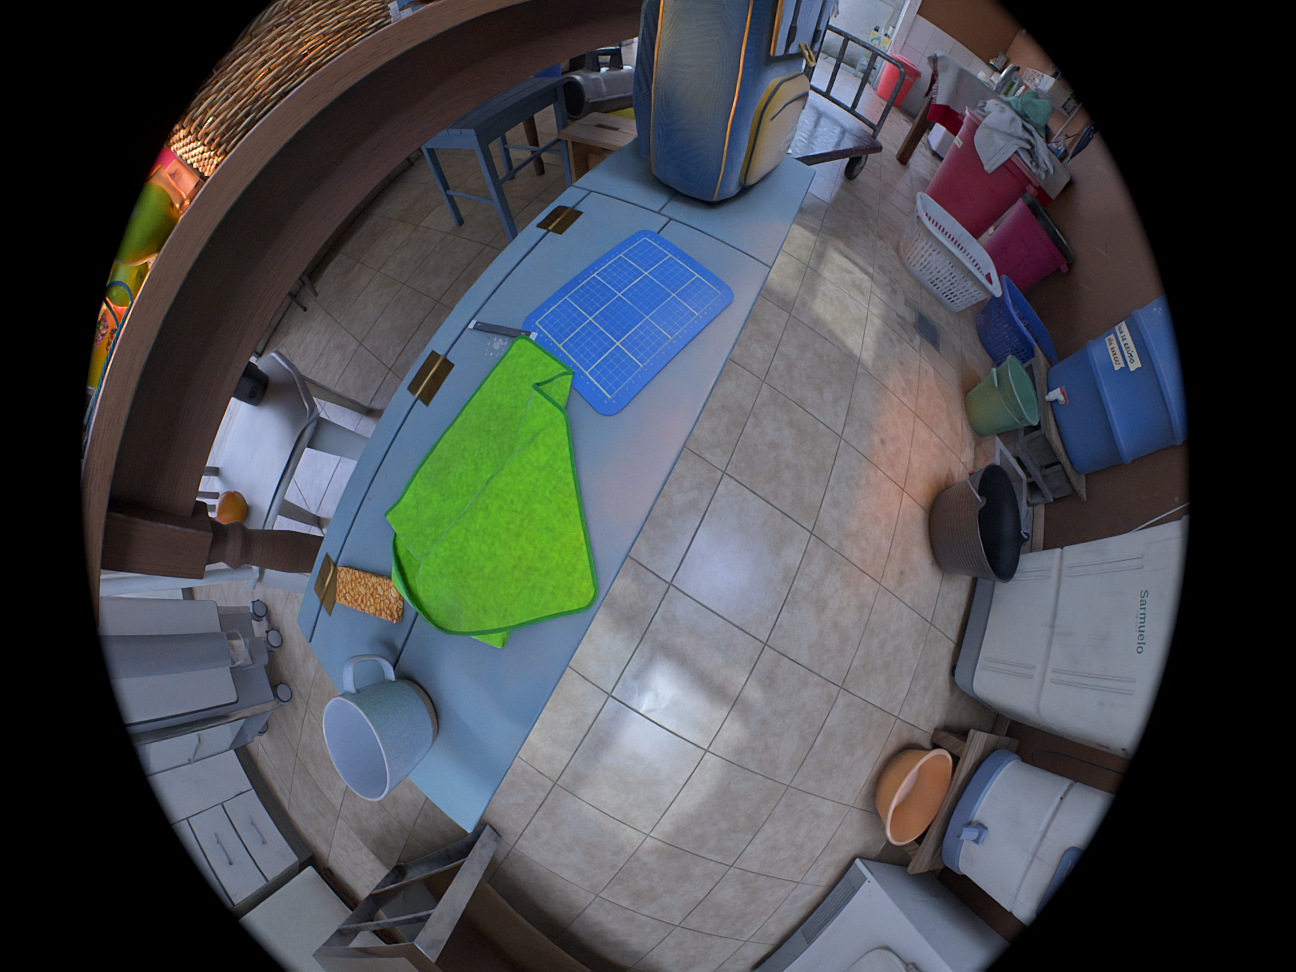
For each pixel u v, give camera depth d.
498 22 0.178
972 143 0.528
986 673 0.473
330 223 0.194
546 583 0.275
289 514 0.611
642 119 0.328
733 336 0.339
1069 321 0.553
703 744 0.630
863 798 0.555
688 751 0.627
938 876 0.357
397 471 0.307
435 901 0.359
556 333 0.338
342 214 0.201
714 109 0.248
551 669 0.264
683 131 0.293
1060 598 0.314
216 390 0.140
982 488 0.632
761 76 0.200
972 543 0.534
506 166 1.022
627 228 0.383
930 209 0.822
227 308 0.123
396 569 0.256
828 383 0.837
